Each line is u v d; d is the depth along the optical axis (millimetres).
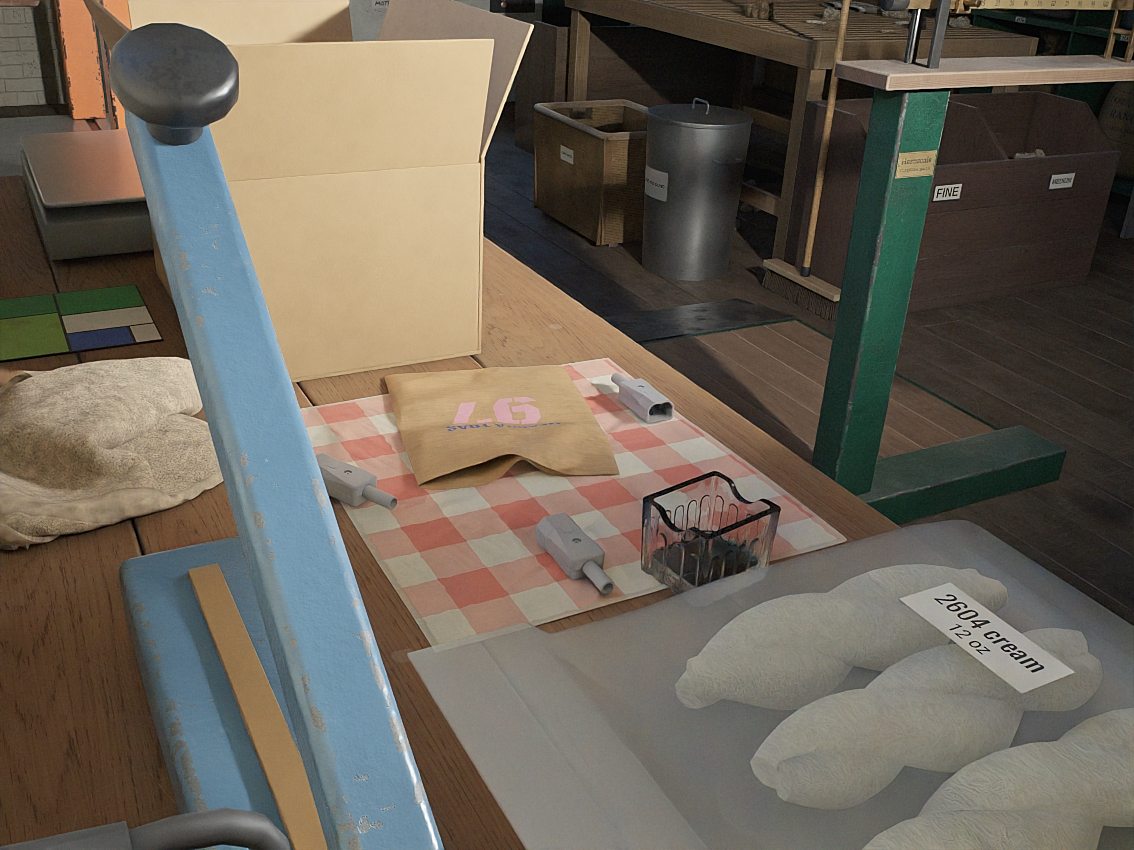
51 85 6296
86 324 1146
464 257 1077
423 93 969
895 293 2290
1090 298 4141
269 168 950
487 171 5394
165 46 445
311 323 1031
